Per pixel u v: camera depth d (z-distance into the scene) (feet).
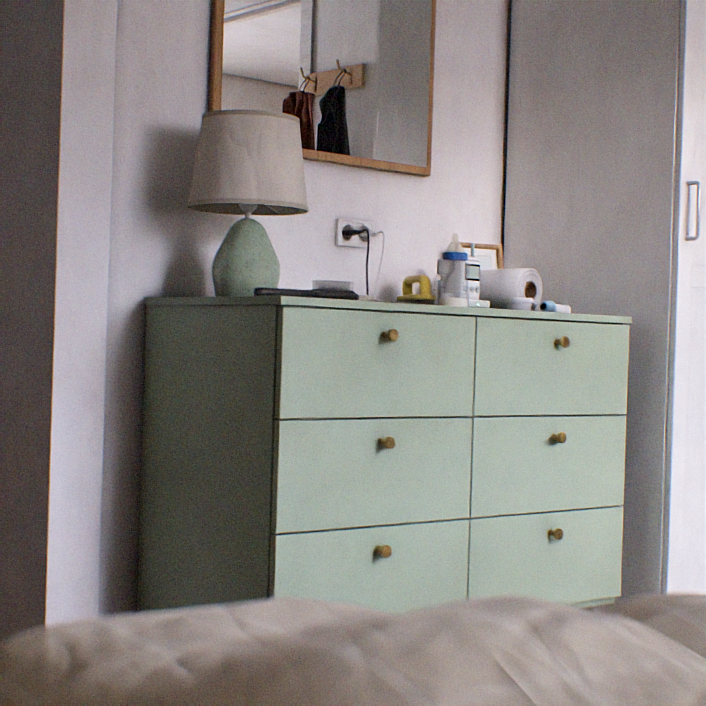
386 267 10.889
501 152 11.718
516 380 9.569
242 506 8.482
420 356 8.963
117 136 9.268
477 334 9.305
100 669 1.943
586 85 11.029
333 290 8.676
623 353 10.335
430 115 11.063
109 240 9.137
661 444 10.393
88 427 9.066
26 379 9.168
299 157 9.160
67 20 8.893
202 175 9.029
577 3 11.119
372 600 8.740
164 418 9.182
